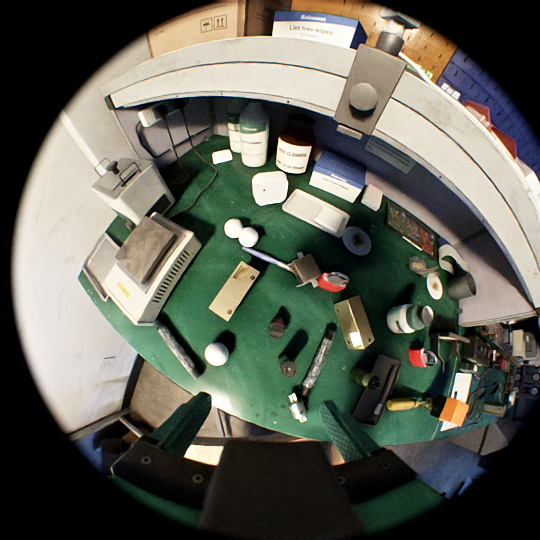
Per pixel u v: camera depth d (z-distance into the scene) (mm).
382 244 406
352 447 53
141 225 230
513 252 106
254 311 297
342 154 432
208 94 121
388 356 291
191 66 79
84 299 315
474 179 92
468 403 263
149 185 239
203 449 228
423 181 368
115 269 213
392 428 236
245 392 240
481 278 325
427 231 466
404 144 113
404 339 321
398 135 108
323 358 266
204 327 270
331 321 313
